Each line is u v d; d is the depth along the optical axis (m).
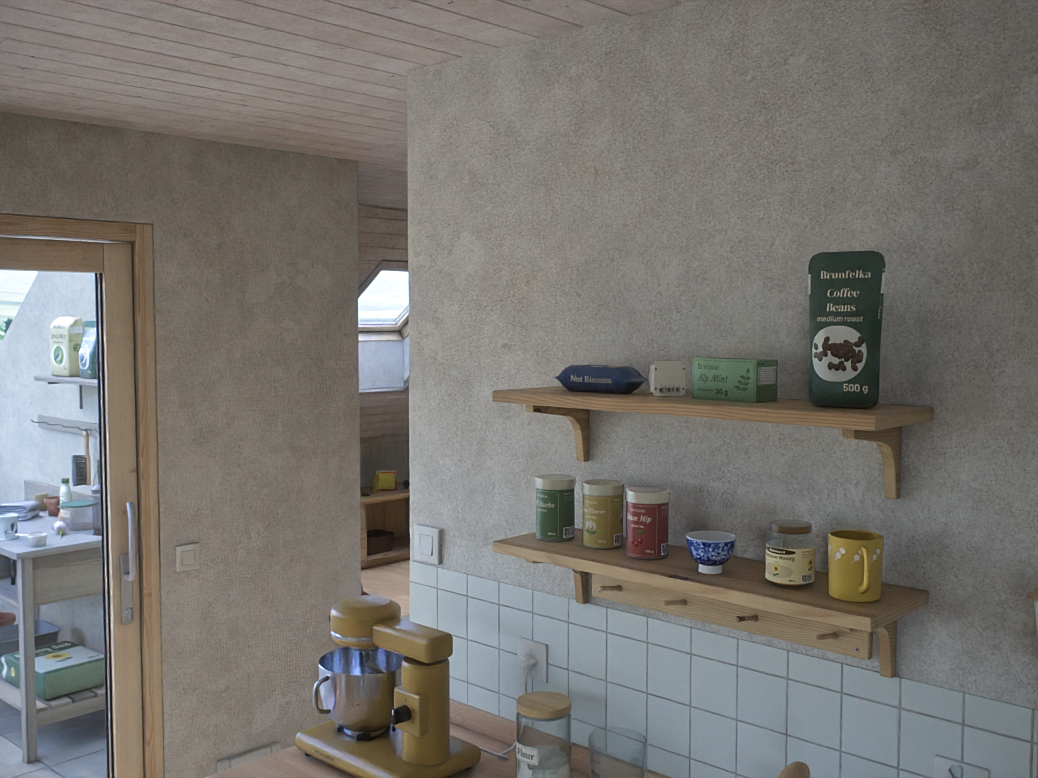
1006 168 1.550
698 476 1.942
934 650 1.657
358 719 2.153
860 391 1.582
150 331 3.284
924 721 1.669
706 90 1.892
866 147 1.694
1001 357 1.567
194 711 3.452
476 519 2.349
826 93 1.736
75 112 2.938
